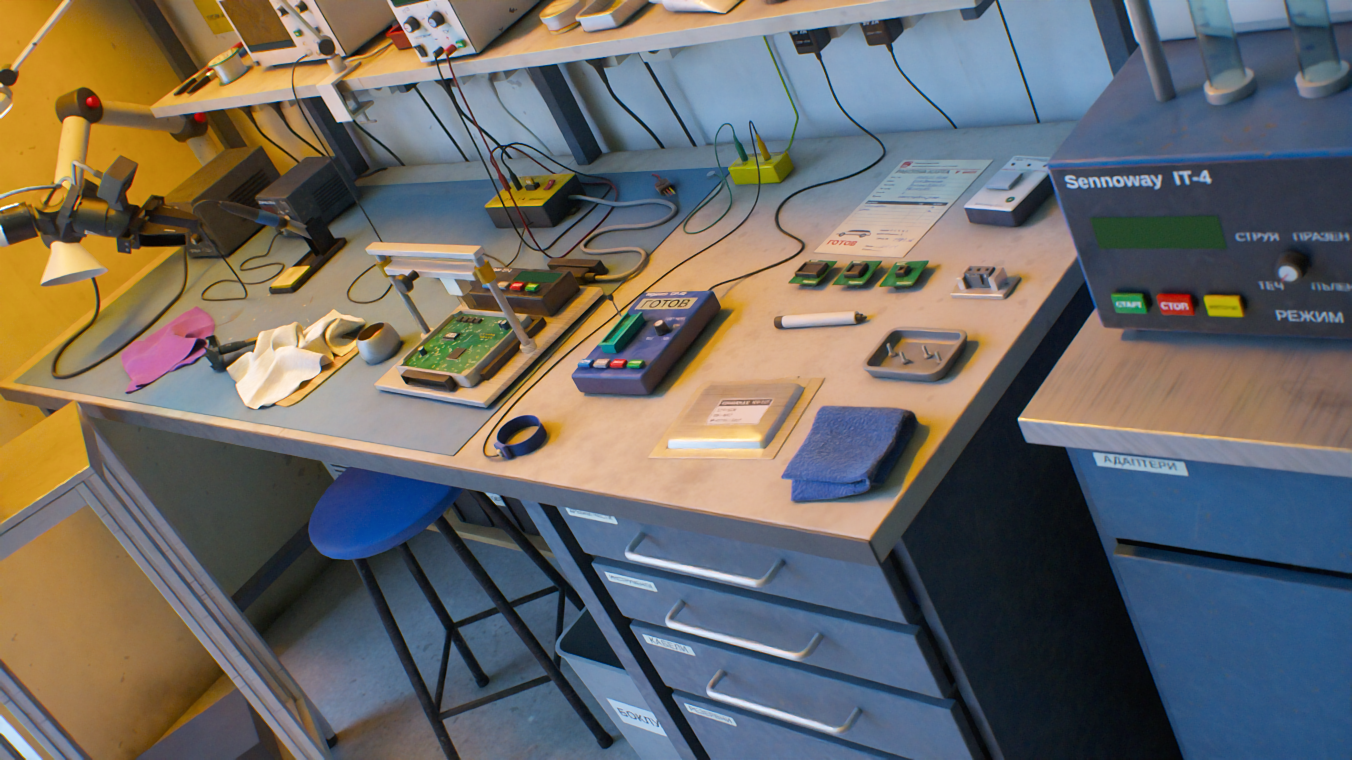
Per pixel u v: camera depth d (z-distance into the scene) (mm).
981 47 1942
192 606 2516
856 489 1472
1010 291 1654
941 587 1546
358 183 3003
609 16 1871
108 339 2907
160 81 3246
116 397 2630
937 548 1536
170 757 2796
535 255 2313
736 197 2163
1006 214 1745
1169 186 1272
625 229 2241
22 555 3105
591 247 2243
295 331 2372
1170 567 1439
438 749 2879
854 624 1619
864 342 1703
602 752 2668
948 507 1545
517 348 2035
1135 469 1378
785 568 1630
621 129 2506
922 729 1679
